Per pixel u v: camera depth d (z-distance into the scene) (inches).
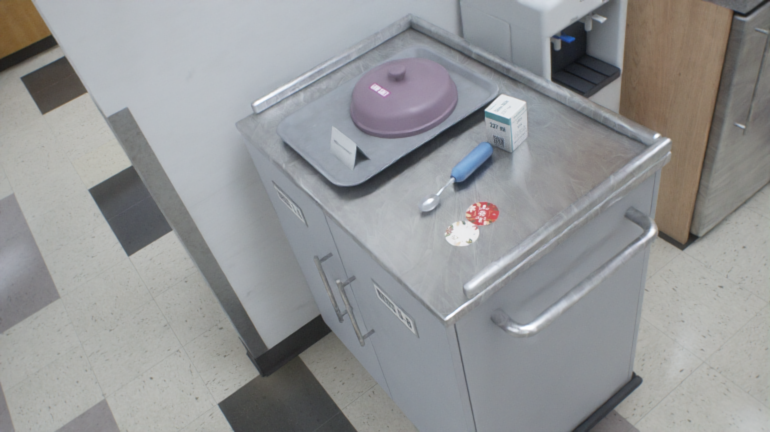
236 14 58.48
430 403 57.79
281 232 75.13
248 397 84.61
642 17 72.24
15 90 158.00
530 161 49.15
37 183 128.47
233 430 81.71
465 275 42.92
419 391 58.82
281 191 59.97
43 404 90.55
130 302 100.77
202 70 59.33
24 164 134.22
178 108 59.87
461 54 61.01
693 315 79.84
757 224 87.20
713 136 74.37
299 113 58.49
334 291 65.99
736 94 69.87
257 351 83.11
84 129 138.98
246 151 66.62
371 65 62.84
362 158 53.18
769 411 70.15
